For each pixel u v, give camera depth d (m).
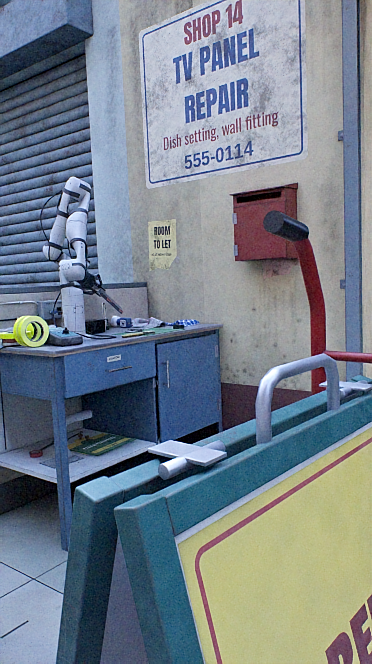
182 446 0.371
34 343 2.066
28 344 2.048
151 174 2.996
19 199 3.906
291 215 2.436
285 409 0.491
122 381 2.209
